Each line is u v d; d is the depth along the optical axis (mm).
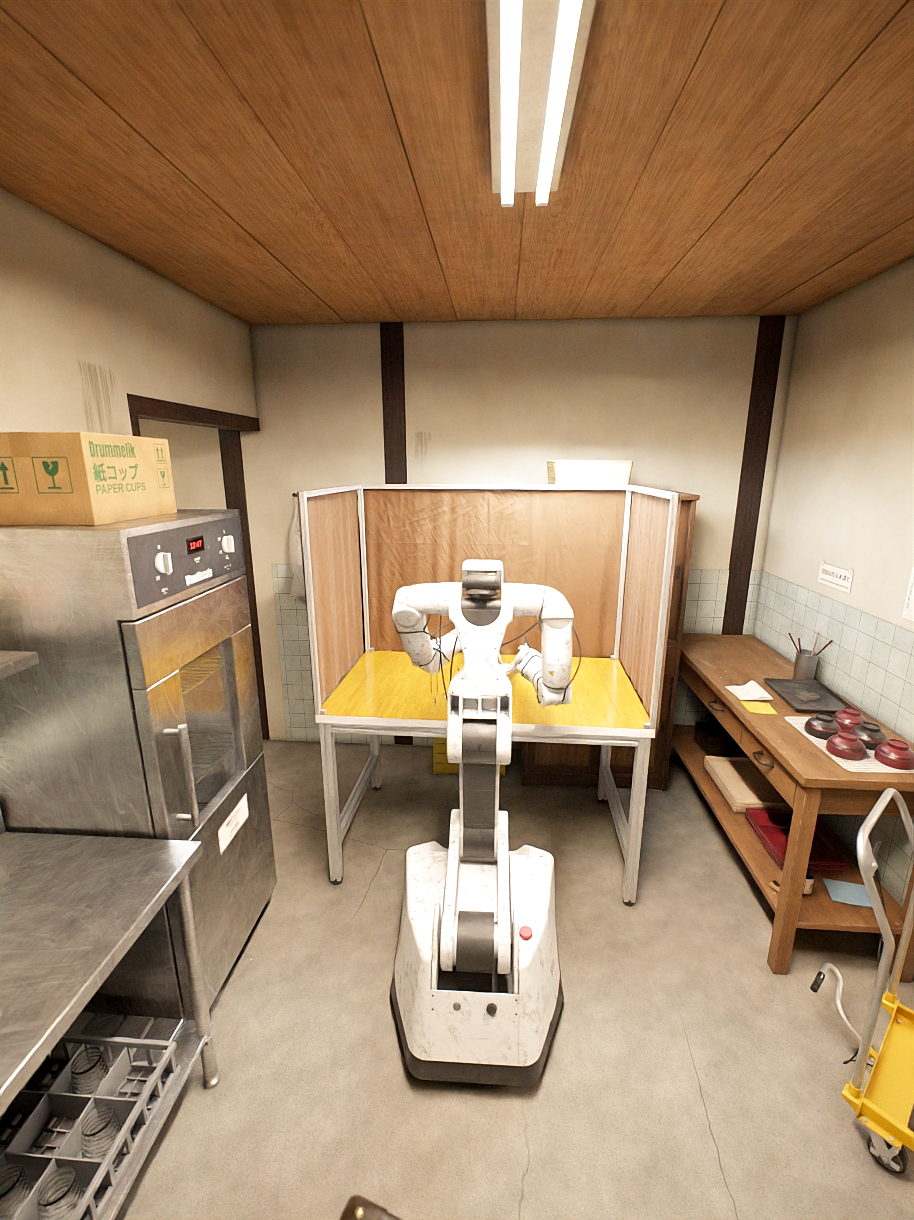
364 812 2854
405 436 3056
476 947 1551
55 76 1064
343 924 2160
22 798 1468
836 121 1204
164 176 1434
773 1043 1716
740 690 2387
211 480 3200
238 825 1861
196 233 1788
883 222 1711
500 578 1686
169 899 1520
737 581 3122
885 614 2104
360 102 1141
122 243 1874
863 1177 1393
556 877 2405
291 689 3497
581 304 2589
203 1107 1545
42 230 1632
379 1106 1547
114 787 1438
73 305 1754
